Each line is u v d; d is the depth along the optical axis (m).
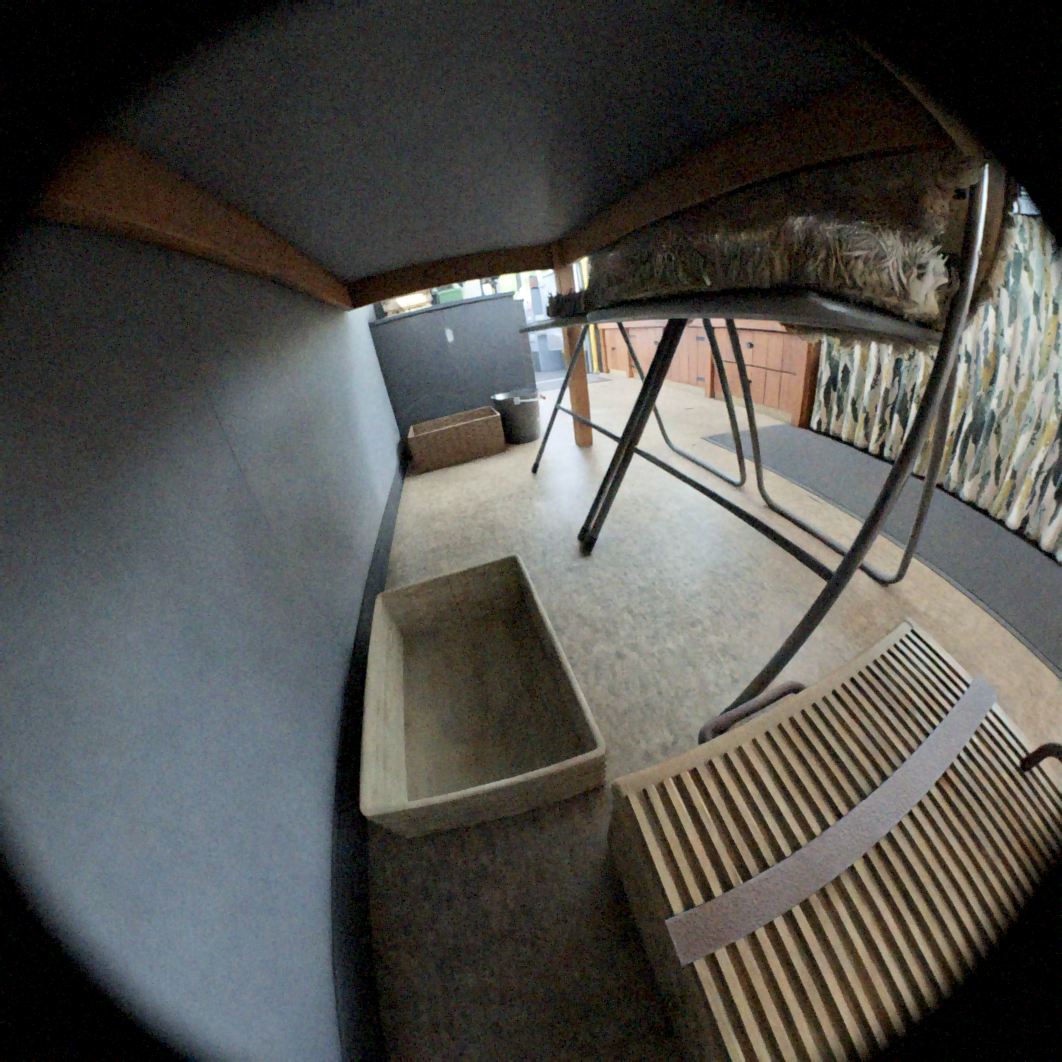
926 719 0.125
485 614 0.596
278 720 0.261
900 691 0.148
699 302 0.225
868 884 0.075
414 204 0.418
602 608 0.569
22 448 0.065
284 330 0.429
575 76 0.154
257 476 0.330
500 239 0.732
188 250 0.179
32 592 0.070
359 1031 0.110
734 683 0.405
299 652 0.338
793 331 0.456
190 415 0.220
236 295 0.288
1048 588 0.260
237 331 0.297
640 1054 0.102
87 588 0.107
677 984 0.095
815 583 0.508
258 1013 0.067
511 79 0.156
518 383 1.414
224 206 0.204
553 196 0.482
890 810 0.096
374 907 0.239
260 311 0.351
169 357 0.188
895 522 0.576
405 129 0.210
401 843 0.303
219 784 0.163
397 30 0.074
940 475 0.629
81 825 0.055
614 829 0.225
